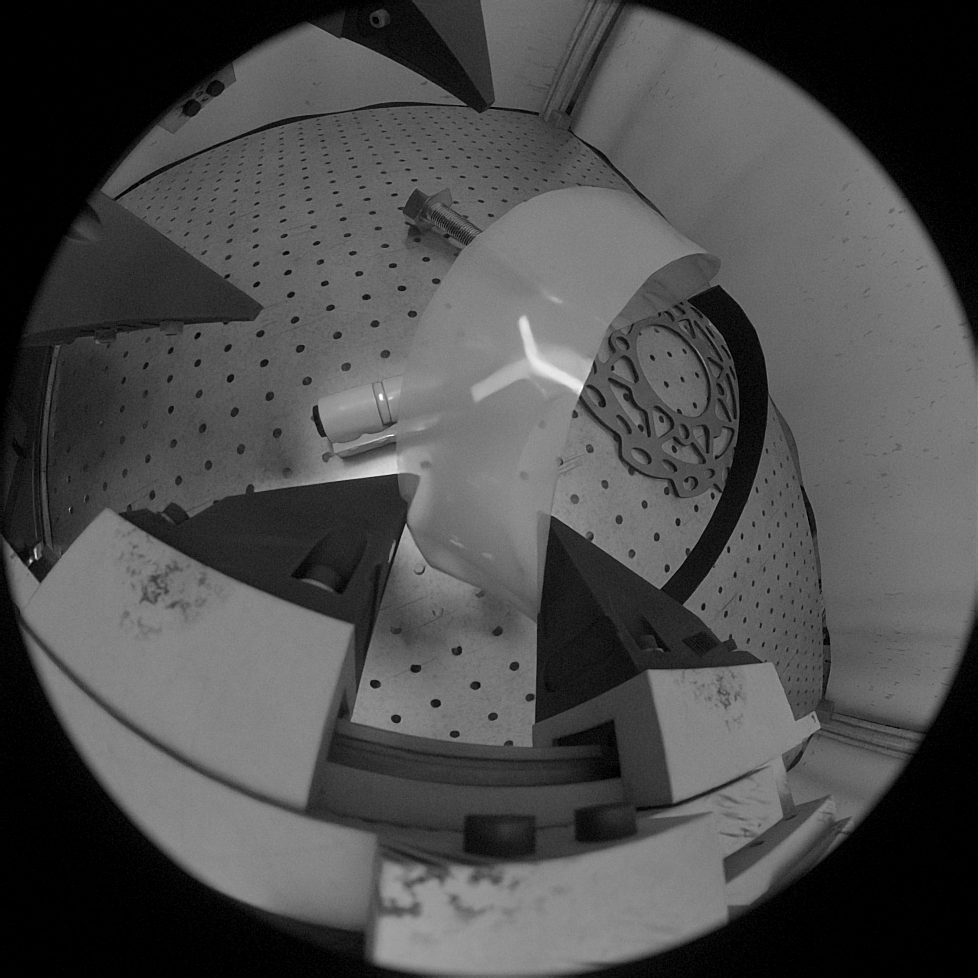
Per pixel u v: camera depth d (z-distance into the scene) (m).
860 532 0.217
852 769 0.143
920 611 0.131
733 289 0.268
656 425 0.220
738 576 0.222
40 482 0.078
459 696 0.154
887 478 0.173
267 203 0.170
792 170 0.128
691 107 0.163
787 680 0.231
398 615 0.155
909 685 0.129
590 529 0.191
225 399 0.146
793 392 0.256
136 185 0.228
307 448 0.156
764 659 0.221
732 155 0.176
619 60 0.165
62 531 0.089
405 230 0.197
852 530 0.228
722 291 0.098
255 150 0.174
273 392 0.155
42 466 0.081
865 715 0.182
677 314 0.257
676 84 0.150
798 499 0.272
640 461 0.210
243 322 0.155
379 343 0.177
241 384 0.150
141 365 0.128
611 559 0.081
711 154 0.195
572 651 0.060
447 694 0.153
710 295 0.105
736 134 0.152
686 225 0.290
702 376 0.248
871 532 0.202
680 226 0.299
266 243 0.166
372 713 0.140
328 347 0.168
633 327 0.228
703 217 0.262
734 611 0.216
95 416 0.111
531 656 0.168
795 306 0.219
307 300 0.169
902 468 0.153
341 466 0.160
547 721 0.056
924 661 0.116
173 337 0.138
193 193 0.149
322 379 0.164
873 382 0.167
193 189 0.149
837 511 0.248
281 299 0.164
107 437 0.114
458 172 0.226
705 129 0.176
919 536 0.139
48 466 0.087
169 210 0.140
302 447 0.156
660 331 0.243
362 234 0.187
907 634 0.147
